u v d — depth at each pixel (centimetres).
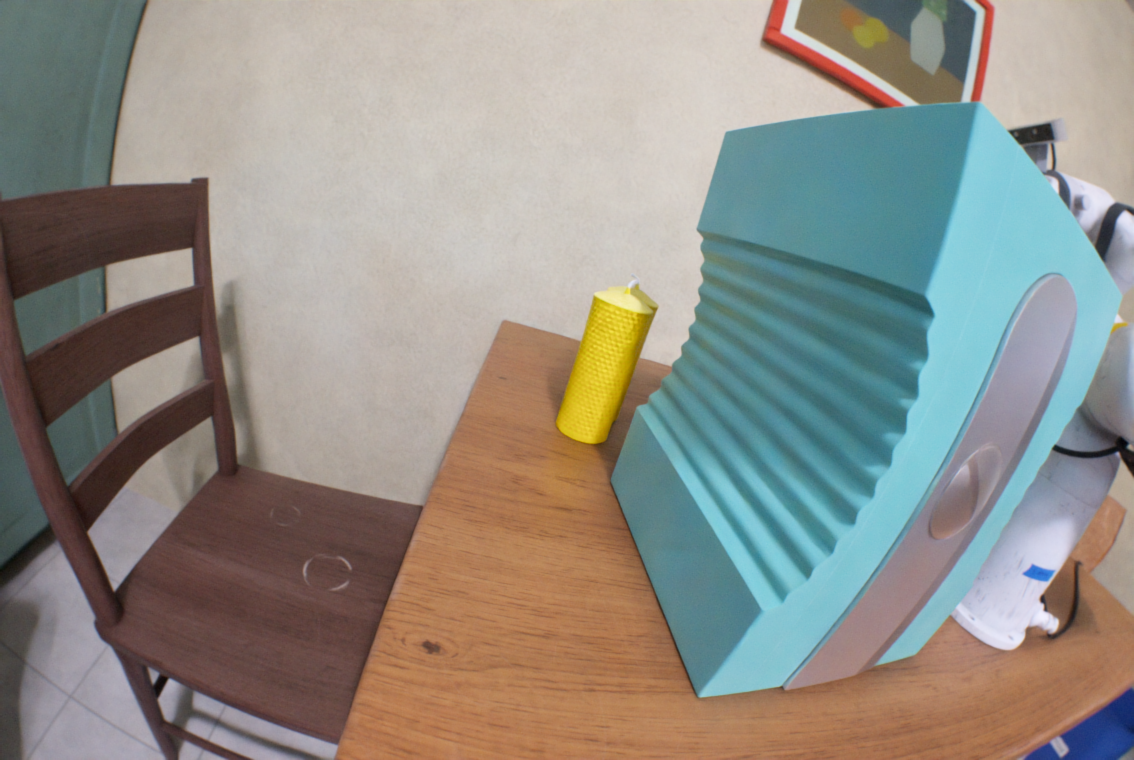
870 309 16.9
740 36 64.8
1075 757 47.6
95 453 78.2
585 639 23.3
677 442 31.6
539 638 22.6
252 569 49.1
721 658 20.1
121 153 64.8
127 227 36.5
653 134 71.3
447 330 82.3
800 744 18.5
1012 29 58.6
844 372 19.1
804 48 63.0
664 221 76.6
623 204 75.5
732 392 28.2
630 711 19.4
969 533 19.8
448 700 17.5
